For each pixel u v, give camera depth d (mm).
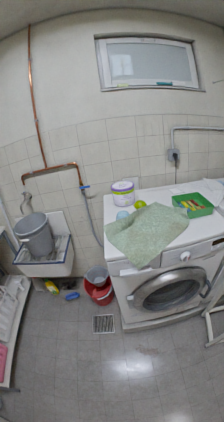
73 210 1222
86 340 947
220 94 878
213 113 957
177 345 815
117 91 861
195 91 875
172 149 1050
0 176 1013
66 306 1270
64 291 1438
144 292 652
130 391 504
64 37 602
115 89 845
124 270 605
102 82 881
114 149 1040
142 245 596
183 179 1193
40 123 896
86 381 589
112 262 581
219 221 646
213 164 1154
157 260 602
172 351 777
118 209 876
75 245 1390
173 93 884
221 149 1096
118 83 870
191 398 336
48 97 820
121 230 687
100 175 1116
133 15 540
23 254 1192
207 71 787
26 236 915
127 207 883
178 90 873
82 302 1315
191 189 977
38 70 706
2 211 1088
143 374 635
